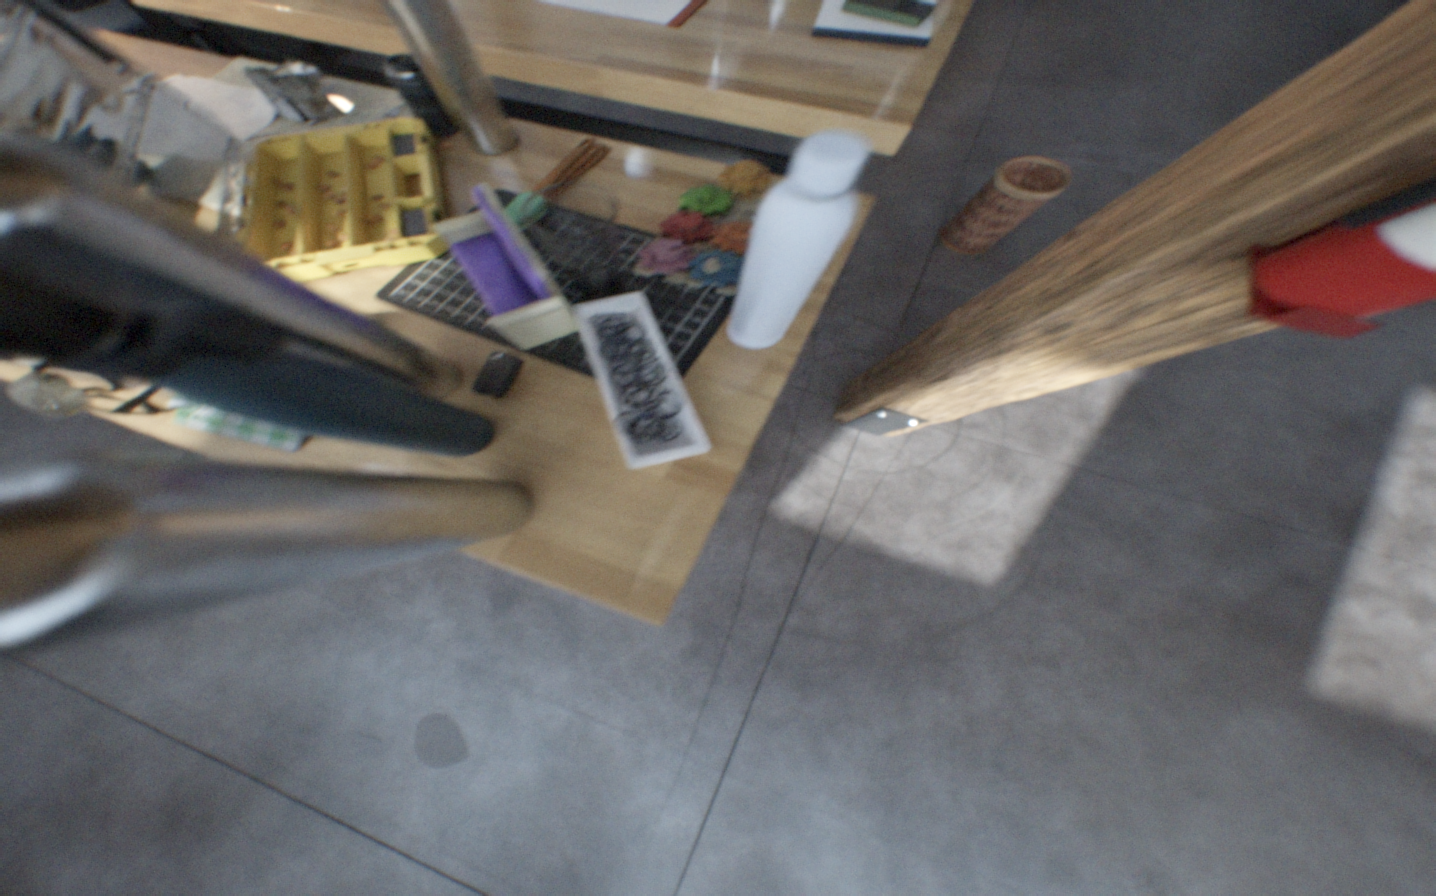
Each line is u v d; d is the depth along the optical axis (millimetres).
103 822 821
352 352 254
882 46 564
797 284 259
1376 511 1025
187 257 166
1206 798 815
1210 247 328
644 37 579
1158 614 942
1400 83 245
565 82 589
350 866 791
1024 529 1019
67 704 899
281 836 809
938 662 911
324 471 155
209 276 175
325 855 798
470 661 922
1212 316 392
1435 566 975
